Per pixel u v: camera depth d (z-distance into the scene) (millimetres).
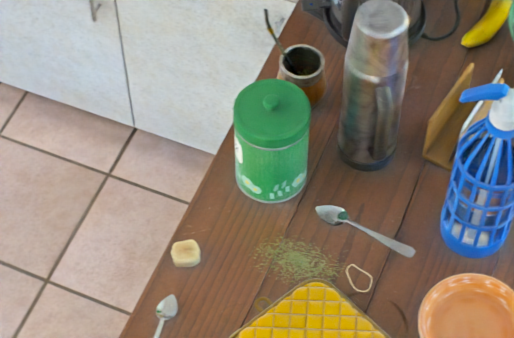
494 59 1814
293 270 1593
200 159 2840
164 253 1613
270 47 2304
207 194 1671
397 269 1590
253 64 2373
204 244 1621
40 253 2687
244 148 1575
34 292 2625
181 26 2371
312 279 1574
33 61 2724
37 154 2859
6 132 2903
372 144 1629
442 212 1603
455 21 1864
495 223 1517
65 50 2627
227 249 1615
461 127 1723
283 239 1623
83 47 2586
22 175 2822
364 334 1505
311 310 1538
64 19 2528
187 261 1586
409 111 1754
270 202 1657
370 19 1466
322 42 1841
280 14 2209
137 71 2573
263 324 1531
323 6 1825
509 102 1357
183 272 1594
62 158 2853
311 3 1826
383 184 1675
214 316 1552
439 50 1827
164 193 2784
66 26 2547
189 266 1594
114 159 2845
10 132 2903
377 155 1593
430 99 1768
